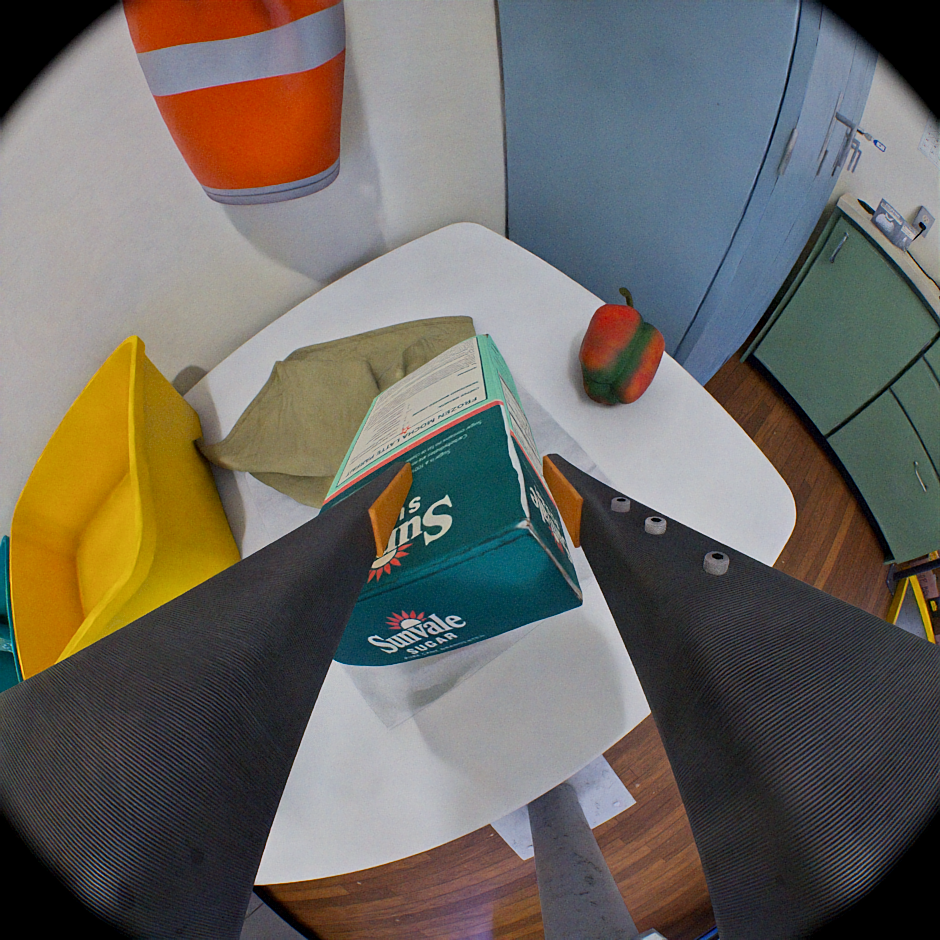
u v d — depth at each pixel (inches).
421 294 15.29
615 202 13.13
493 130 14.52
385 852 6.71
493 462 3.86
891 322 16.73
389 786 7.93
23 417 7.32
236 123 5.63
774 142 4.78
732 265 10.48
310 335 15.00
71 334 8.07
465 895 20.88
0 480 6.78
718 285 11.83
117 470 12.45
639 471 11.29
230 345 16.39
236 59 3.45
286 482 11.78
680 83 5.50
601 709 8.55
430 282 15.60
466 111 12.64
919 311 11.68
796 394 37.96
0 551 6.37
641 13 3.32
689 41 3.43
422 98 10.88
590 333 10.90
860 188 14.75
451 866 23.53
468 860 23.94
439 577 3.16
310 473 11.53
